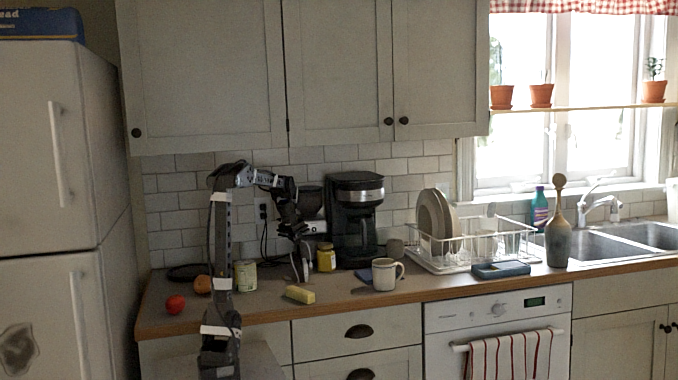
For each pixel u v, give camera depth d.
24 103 1.218
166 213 2.133
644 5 2.455
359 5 1.894
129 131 1.748
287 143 1.890
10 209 1.241
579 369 2.034
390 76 1.953
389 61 1.944
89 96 1.369
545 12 2.355
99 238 1.363
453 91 2.035
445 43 1.999
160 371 1.427
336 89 1.916
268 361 1.460
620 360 2.091
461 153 2.423
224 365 1.297
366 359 1.792
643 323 2.095
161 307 1.720
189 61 1.773
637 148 2.789
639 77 2.742
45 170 1.249
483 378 1.834
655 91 2.498
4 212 1.239
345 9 1.883
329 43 1.885
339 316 1.744
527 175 2.673
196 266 2.111
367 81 1.941
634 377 2.122
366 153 2.315
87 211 1.286
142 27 1.721
